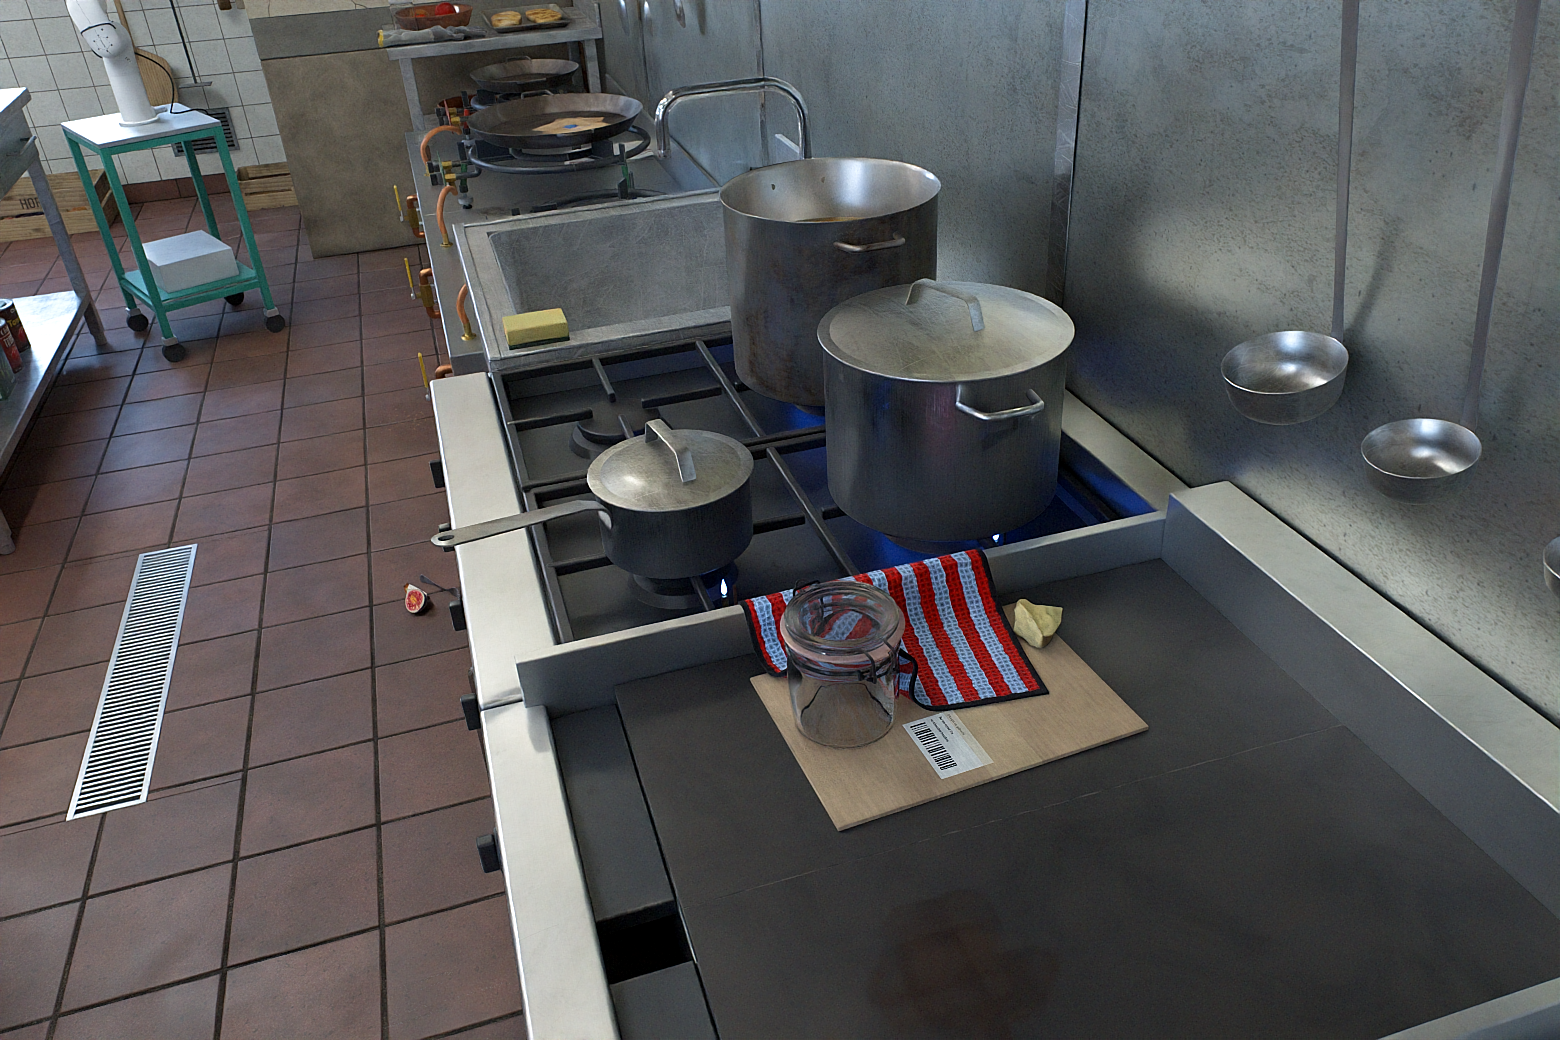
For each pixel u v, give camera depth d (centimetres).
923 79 180.2
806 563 141.0
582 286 248.7
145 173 594.1
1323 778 99.9
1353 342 105.3
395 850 220.3
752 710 110.9
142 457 361.3
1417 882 90.4
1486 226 90.0
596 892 96.3
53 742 251.5
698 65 312.4
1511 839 89.9
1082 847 94.8
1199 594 122.7
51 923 210.3
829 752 104.9
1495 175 82.7
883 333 130.7
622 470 130.7
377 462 351.3
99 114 576.3
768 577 139.0
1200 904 89.6
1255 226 114.6
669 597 134.7
